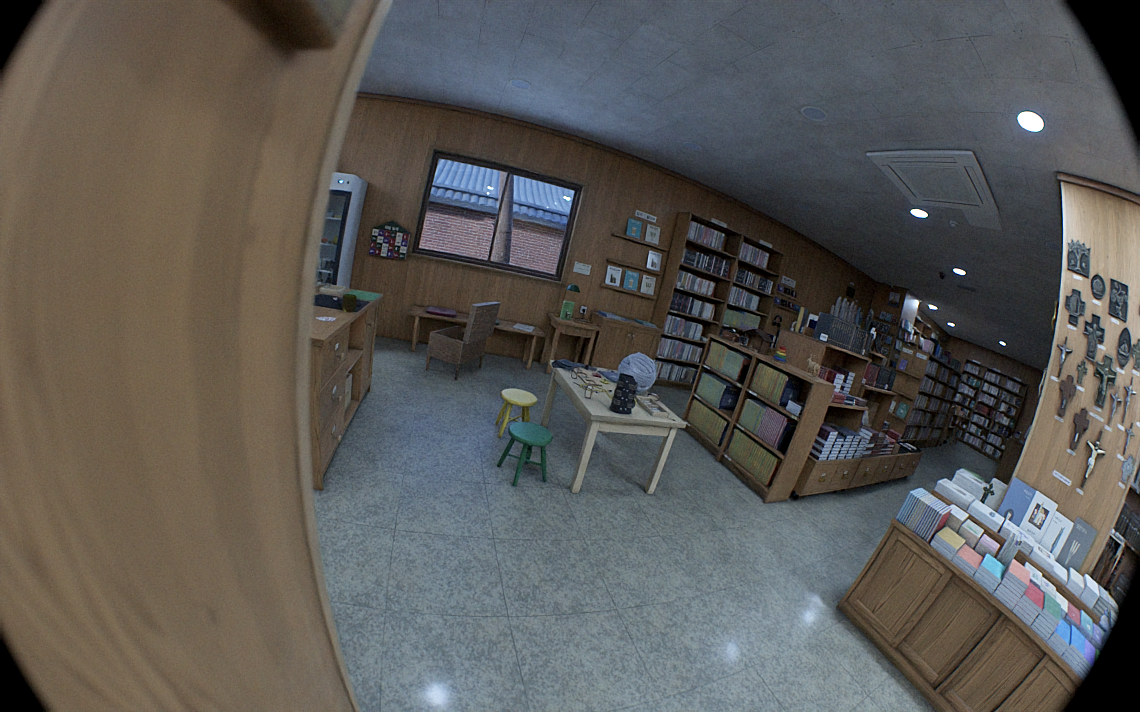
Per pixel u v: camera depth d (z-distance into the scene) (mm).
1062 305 679
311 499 293
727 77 1927
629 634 1211
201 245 107
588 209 4366
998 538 813
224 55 74
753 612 1358
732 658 1097
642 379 2438
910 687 707
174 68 53
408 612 1100
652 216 4573
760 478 2519
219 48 69
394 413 2544
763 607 1389
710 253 4892
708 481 2608
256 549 175
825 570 1662
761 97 2004
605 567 1584
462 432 2552
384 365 3368
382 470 1884
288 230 192
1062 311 681
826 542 1951
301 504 272
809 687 895
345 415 2144
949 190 1658
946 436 5508
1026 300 2161
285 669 181
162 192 73
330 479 1663
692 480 2583
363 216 3772
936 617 811
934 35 626
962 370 6781
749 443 2710
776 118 2200
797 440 2285
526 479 2185
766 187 3801
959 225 2050
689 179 4512
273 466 213
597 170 4251
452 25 1941
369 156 3590
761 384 2697
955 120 1020
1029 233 1233
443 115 3657
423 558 1385
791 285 5431
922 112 1181
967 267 2718
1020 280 1935
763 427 2600
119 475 63
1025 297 2126
